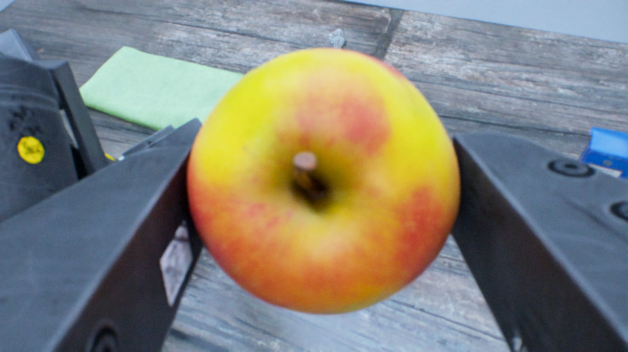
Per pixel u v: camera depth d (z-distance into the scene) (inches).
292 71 3.38
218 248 3.57
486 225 3.43
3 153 4.39
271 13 26.17
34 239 2.87
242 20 26.10
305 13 25.77
